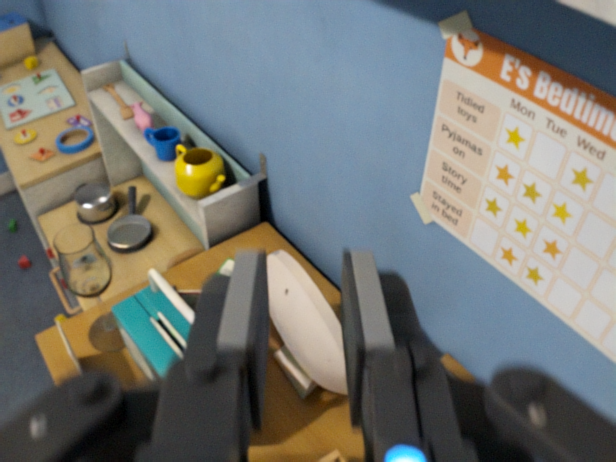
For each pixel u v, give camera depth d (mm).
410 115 508
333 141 637
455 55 427
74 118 1392
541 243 436
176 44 904
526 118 396
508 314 509
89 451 73
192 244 1188
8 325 1637
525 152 411
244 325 96
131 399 84
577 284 419
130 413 82
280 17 614
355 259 117
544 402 75
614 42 309
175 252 1169
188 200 864
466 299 555
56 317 1668
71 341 685
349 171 637
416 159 529
